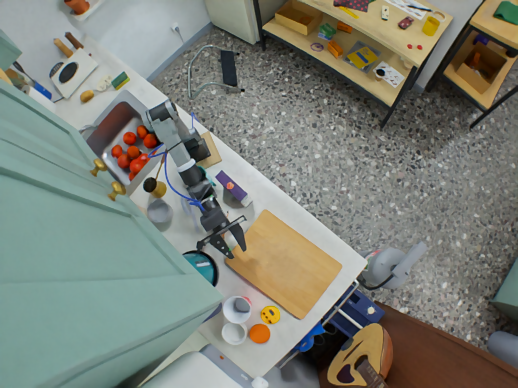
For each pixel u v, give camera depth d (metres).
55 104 1.387
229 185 0.980
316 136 2.087
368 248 1.839
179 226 1.099
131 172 1.298
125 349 0.193
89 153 0.590
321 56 1.924
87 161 0.547
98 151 1.381
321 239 1.025
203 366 0.391
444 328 1.603
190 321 0.360
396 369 0.817
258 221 1.046
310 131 2.102
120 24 1.722
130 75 1.341
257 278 0.994
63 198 0.318
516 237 1.679
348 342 1.022
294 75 2.247
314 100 2.166
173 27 2.122
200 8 2.222
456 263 1.715
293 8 2.079
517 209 1.730
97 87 1.344
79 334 0.150
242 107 2.221
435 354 0.694
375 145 2.017
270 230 1.033
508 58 1.763
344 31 1.965
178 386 0.297
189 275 0.468
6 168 0.225
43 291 0.153
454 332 1.581
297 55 2.299
